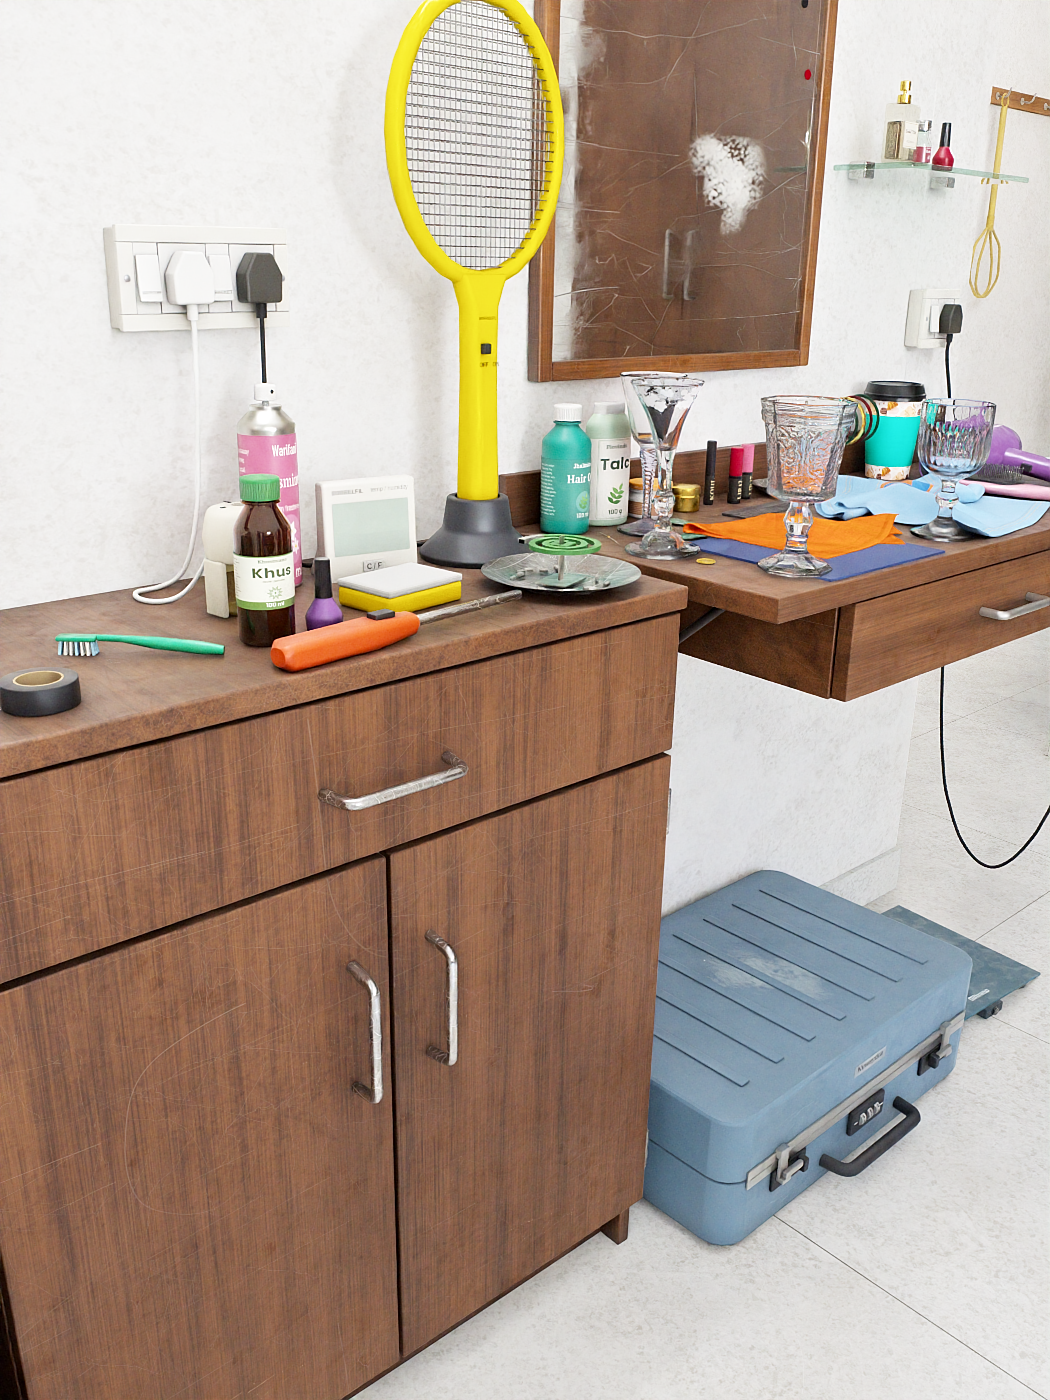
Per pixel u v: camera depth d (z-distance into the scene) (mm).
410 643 970
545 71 1155
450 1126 1142
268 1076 977
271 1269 1037
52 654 929
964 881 2307
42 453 1037
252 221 1106
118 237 1000
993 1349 1296
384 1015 1046
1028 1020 1879
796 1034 1514
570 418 1325
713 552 1285
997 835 2498
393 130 1050
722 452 1605
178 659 922
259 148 1091
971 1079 1739
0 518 1028
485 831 1068
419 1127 1114
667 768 1216
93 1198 895
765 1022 1539
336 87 1125
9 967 802
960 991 1672
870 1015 1556
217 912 909
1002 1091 1714
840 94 1597
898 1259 1417
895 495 1551
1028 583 1460
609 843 1187
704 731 1768
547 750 1093
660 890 1264
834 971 1653
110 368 1056
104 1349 939
